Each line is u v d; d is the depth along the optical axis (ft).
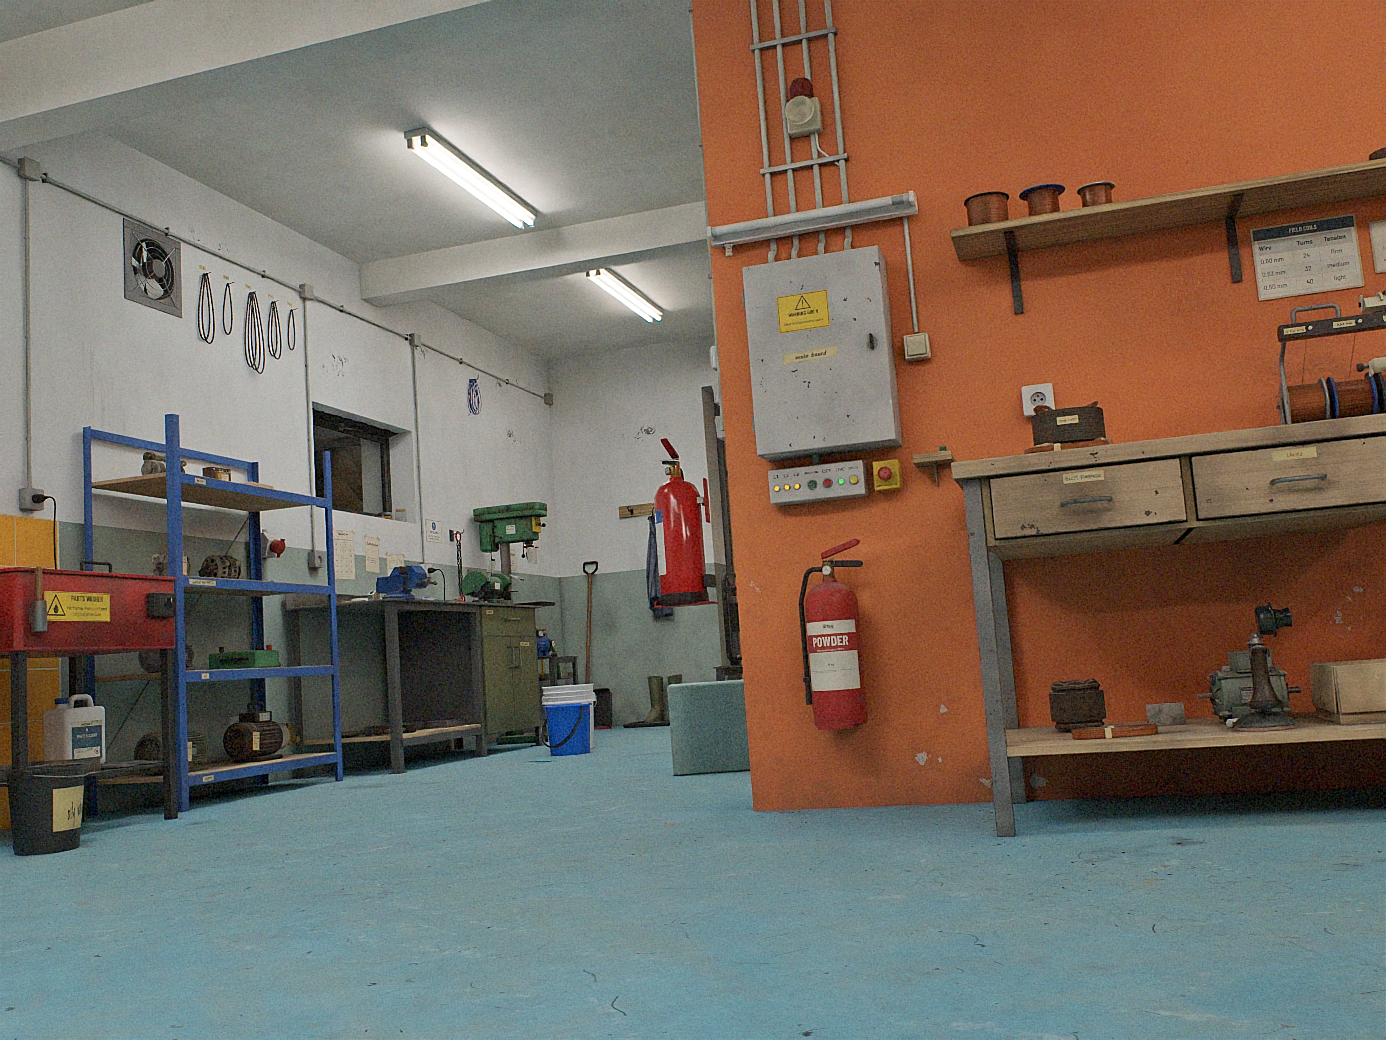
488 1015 5.386
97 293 18.010
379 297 24.915
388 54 14.688
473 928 7.304
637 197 22.558
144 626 15.251
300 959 6.786
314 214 22.234
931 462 11.573
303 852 11.328
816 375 11.717
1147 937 5.909
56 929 8.235
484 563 28.964
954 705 11.552
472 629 23.739
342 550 23.387
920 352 11.771
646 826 11.440
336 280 24.149
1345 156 10.983
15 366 16.444
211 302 20.342
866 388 11.565
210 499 19.158
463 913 7.798
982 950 5.898
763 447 11.806
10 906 9.352
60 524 16.908
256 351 21.400
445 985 5.975
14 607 13.470
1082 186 11.065
